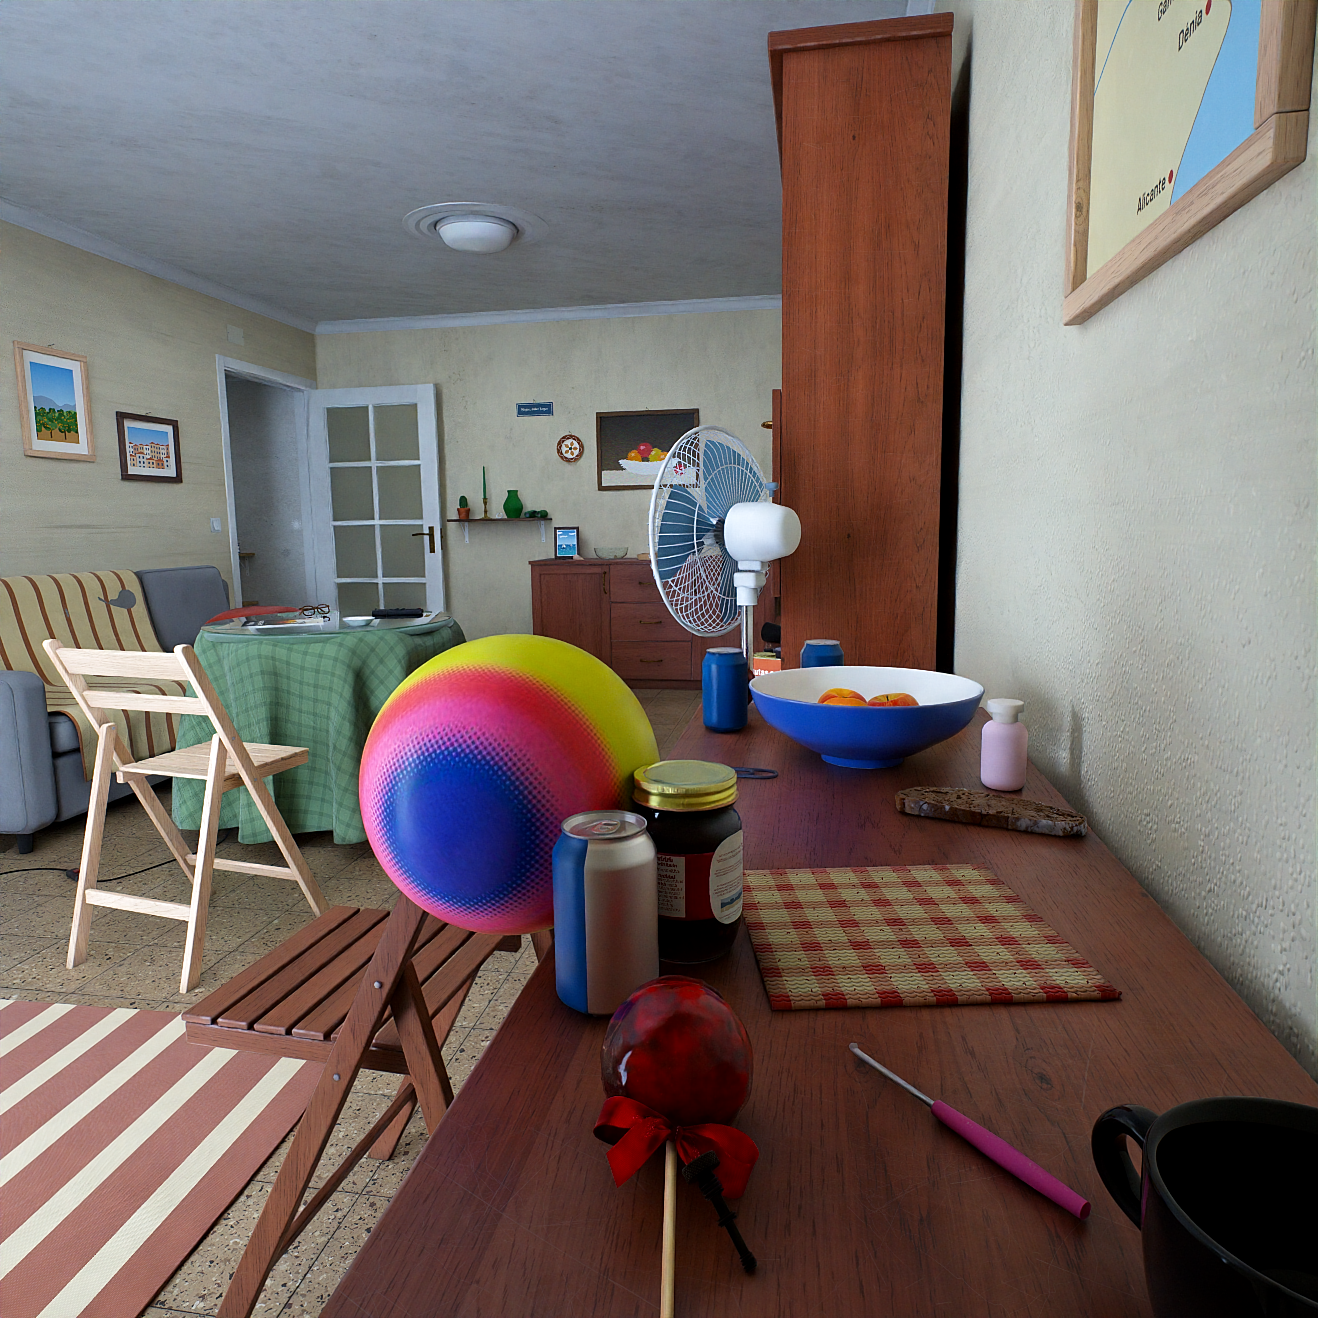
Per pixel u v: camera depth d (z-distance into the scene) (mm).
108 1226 1428
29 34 2634
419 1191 421
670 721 4995
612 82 2978
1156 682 814
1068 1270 372
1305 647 567
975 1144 440
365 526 6431
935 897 726
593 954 552
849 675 1294
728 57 2830
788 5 2549
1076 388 1073
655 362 6079
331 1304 361
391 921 1009
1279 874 596
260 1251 1119
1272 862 606
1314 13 560
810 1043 535
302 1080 1796
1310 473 563
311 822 3095
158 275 4924
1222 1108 352
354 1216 1450
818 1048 530
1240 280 659
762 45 2761
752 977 614
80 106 3087
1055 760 1152
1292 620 583
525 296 5767
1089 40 992
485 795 601
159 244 4595
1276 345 606
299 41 2696
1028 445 1314
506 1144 452
